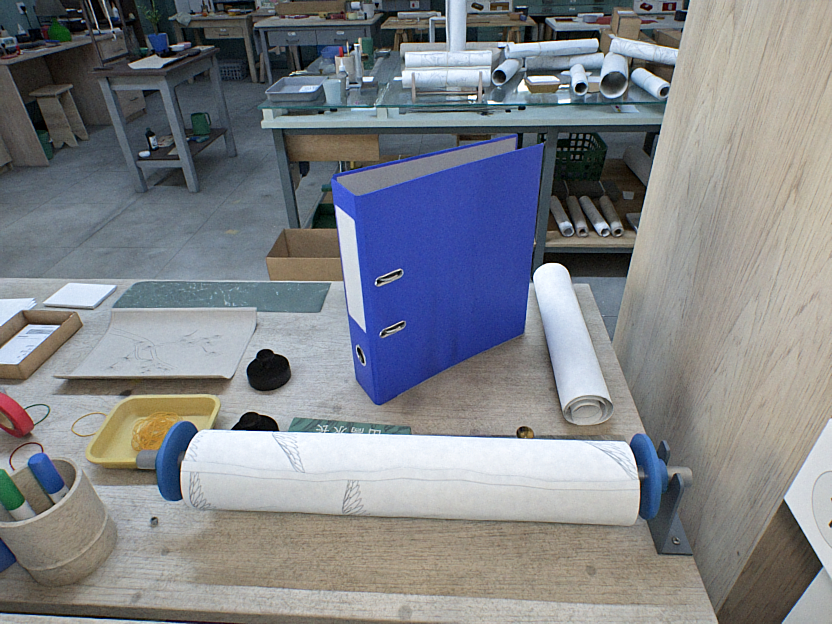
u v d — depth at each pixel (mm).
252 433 574
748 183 591
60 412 761
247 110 5360
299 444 554
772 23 550
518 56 2392
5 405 685
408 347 736
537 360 828
